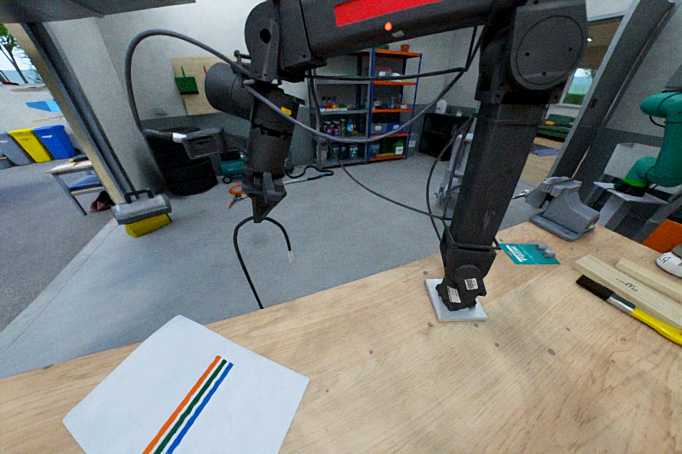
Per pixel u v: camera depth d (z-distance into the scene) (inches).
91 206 91.50
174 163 97.02
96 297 52.14
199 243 73.69
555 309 13.64
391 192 109.22
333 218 87.91
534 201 23.93
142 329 45.41
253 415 9.14
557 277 16.13
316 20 7.06
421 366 11.09
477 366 10.93
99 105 75.13
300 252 69.89
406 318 13.64
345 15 6.82
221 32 95.76
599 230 21.67
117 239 75.08
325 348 12.03
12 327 42.80
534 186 116.73
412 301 14.76
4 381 9.38
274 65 7.88
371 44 7.91
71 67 62.68
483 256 10.61
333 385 10.38
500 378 10.32
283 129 10.16
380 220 86.42
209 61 99.31
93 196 109.43
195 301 52.88
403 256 67.95
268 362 11.24
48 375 9.72
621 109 73.79
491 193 8.95
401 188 113.51
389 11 6.48
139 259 65.92
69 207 98.16
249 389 10.08
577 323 12.61
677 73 54.20
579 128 74.63
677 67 59.28
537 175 132.90
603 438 7.77
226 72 9.08
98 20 76.18
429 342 12.23
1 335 41.09
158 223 80.25
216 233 78.97
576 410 8.73
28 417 8.26
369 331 12.92
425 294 15.25
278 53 7.66
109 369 10.33
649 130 67.90
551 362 10.75
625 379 9.57
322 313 14.03
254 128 10.18
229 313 50.26
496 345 11.85
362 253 69.37
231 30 96.82
